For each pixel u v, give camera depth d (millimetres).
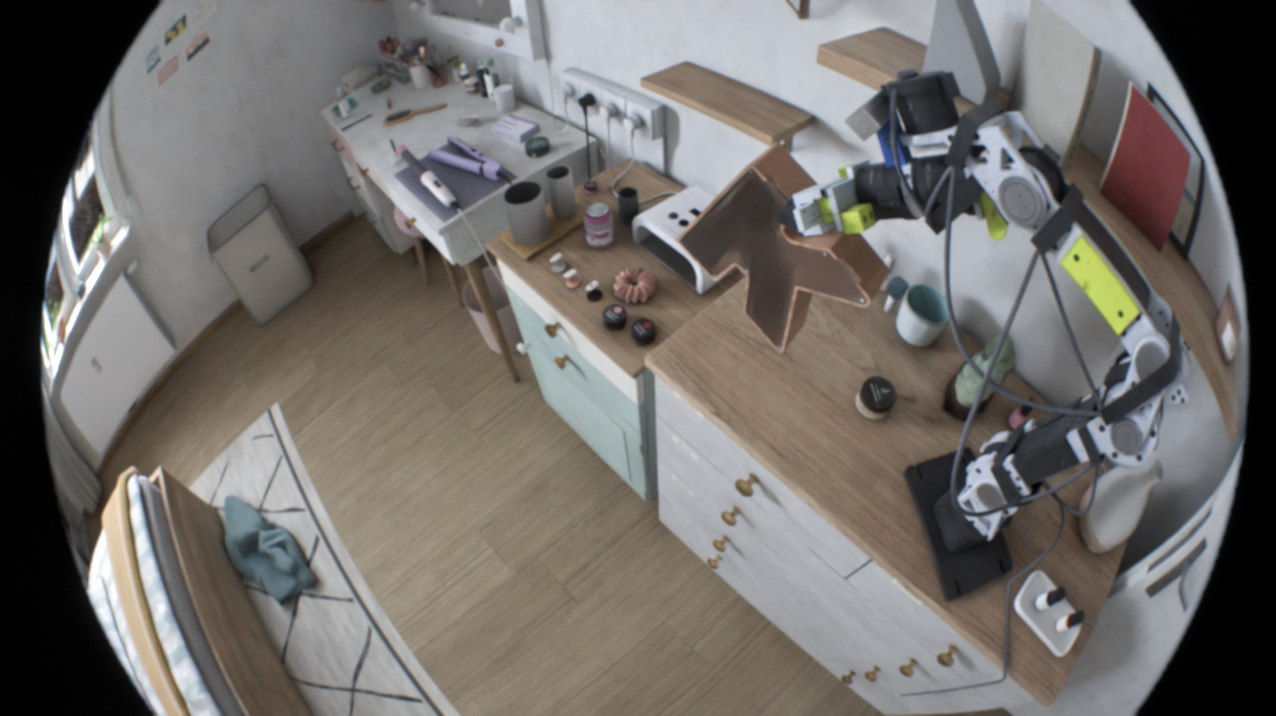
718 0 800
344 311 2064
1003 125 342
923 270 860
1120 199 371
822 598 910
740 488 799
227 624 1047
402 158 1356
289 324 2044
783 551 913
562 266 1069
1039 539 609
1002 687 562
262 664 1081
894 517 661
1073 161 427
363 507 1571
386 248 2271
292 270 2016
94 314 1211
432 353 1917
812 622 1041
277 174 1928
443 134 1427
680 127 1119
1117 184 364
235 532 1399
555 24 1172
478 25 1345
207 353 1981
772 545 936
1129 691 461
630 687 1265
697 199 1050
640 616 1384
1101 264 281
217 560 1267
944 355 807
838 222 455
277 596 1305
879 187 441
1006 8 426
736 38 839
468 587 1432
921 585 601
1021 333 747
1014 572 588
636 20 978
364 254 2261
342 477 1631
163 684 570
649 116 1099
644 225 1034
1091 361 636
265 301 1978
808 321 853
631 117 1117
